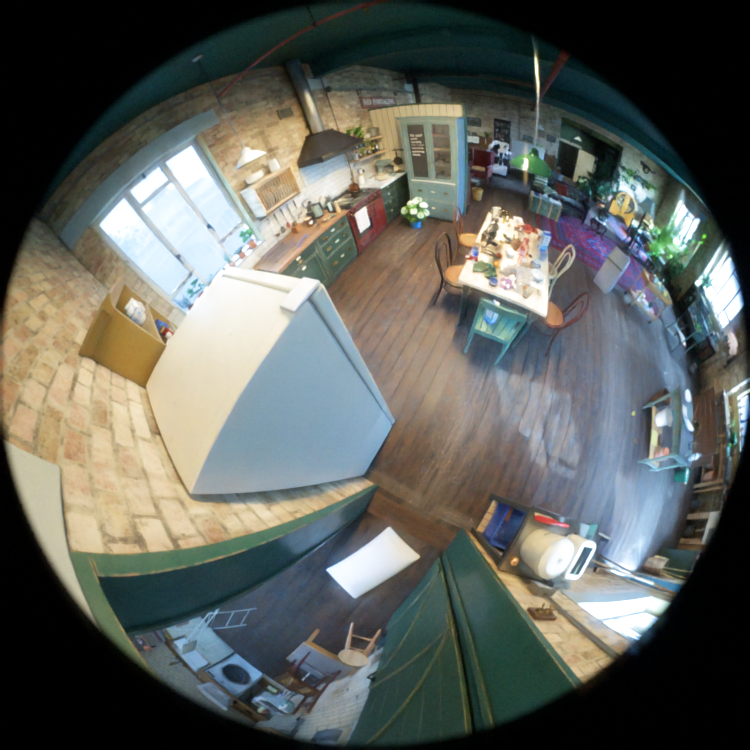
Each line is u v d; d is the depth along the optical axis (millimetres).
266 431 517
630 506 906
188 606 141
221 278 652
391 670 377
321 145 1634
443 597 818
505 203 3479
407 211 2958
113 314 346
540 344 2053
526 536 774
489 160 3484
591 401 1630
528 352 2053
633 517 807
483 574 725
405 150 2258
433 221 3397
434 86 2128
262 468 551
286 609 1320
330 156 1768
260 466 540
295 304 450
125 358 440
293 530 501
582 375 1773
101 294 623
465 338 2285
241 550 296
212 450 368
